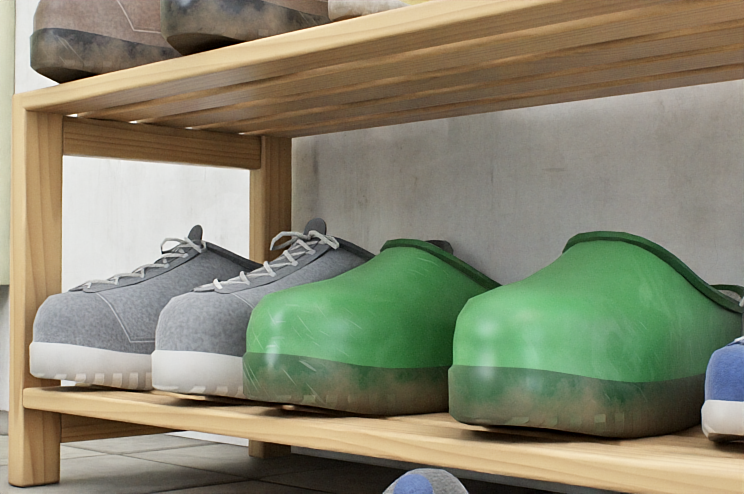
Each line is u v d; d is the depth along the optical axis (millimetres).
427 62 770
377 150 1103
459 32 679
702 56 750
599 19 659
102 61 932
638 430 649
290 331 747
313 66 784
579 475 591
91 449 1216
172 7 810
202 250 997
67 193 1480
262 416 764
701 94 872
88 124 1022
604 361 639
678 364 684
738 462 564
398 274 797
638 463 568
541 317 629
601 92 889
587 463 588
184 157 1086
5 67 1568
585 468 588
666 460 570
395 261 810
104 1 938
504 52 737
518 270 986
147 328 951
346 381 749
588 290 657
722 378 587
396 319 768
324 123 1073
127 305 947
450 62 770
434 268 810
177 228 1318
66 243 1479
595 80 837
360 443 699
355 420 739
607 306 652
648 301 674
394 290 783
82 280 1451
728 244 854
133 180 1380
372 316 761
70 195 1475
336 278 801
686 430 688
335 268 895
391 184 1090
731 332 775
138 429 1048
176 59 835
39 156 989
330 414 774
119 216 1398
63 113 998
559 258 717
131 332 944
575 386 628
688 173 878
